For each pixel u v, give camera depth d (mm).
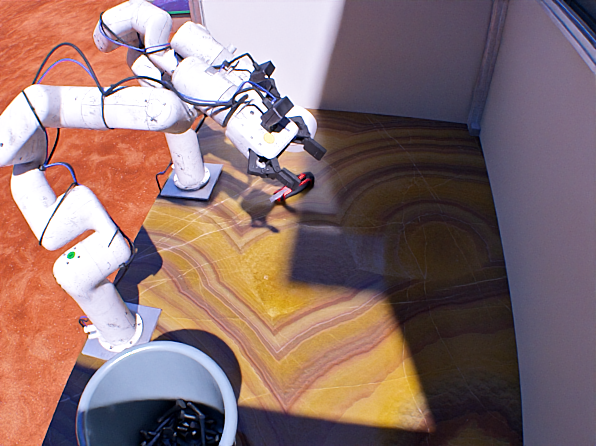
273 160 726
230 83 735
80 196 844
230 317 1091
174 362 775
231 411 662
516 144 1141
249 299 1126
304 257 1212
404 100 1608
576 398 637
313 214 1322
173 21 4601
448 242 1221
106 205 2751
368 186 1395
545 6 815
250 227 1298
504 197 1222
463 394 914
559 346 752
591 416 568
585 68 711
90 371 993
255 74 881
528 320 936
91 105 739
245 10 1455
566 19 710
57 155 3185
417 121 1637
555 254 835
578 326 688
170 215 1349
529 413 825
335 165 1473
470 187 1373
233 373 987
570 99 791
